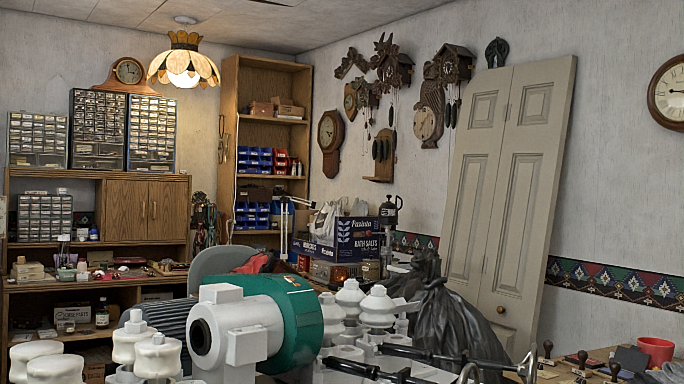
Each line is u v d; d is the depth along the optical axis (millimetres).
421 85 3147
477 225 2626
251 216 4104
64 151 3518
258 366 1295
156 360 1015
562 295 2401
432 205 3110
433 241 3096
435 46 3120
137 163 3853
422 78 3207
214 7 3269
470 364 1111
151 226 3722
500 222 2515
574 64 2358
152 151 3880
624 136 2185
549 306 2454
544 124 2406
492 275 2501
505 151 2562
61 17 3664
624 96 2189
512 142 2537
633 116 2156
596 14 2298
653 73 2096
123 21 3700
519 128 2517
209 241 4238
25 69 3575
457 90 2966
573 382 1687
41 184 3647
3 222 3127
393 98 3431
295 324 1202
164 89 4023
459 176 2781
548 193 2330
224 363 1134
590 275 2293
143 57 3941
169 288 4070
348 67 3839
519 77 2568
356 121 3768
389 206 3009
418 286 2410
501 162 2570
